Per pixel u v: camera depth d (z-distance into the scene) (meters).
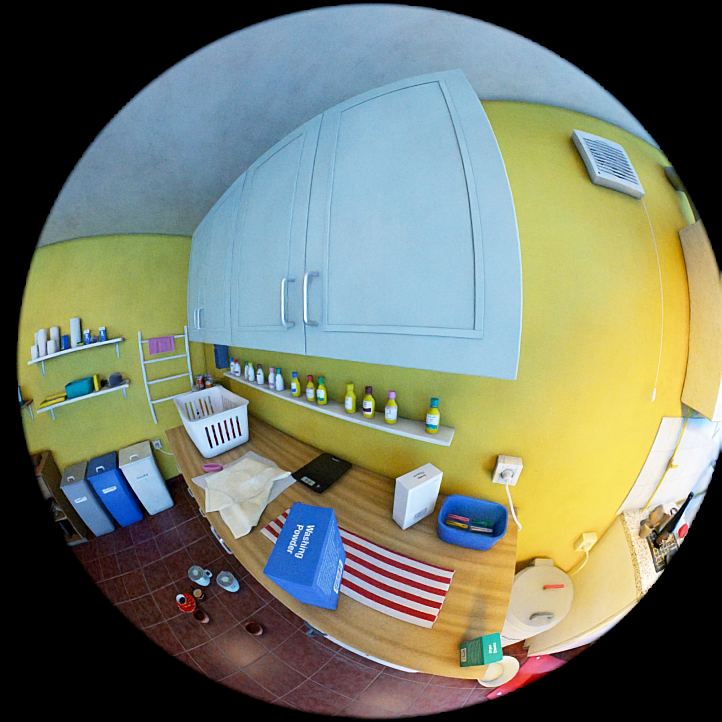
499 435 0.556
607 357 0.353
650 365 0.253
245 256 0.529
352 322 0.370
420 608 0.257
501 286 0.242
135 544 0.437
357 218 0.329
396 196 0.286
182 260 1.327
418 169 0.256
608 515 0.314
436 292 0.290
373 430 0.788
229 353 1.346
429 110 0.205
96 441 0.608
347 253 0.352
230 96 0.206
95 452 0.569
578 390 0.415
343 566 0.375
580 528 0.384
